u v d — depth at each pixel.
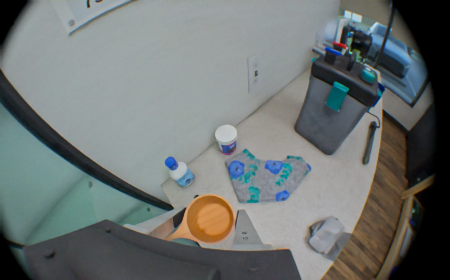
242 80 0.463
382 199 0.731
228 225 0.140
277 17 0.365
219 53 0.339
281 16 0.371
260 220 0.366
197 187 0.474
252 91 0.540
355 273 0.465
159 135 0.380
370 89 0.189
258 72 0.482
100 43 0.164
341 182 0.353
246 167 0.456
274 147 0.504
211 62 0.343
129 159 0.354
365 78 0.198
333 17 0.669
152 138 0.369
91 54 0.165
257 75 0.485
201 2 0.219
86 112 0.214
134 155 0.358
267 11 0.326
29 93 0.109
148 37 0.214
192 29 0.255
